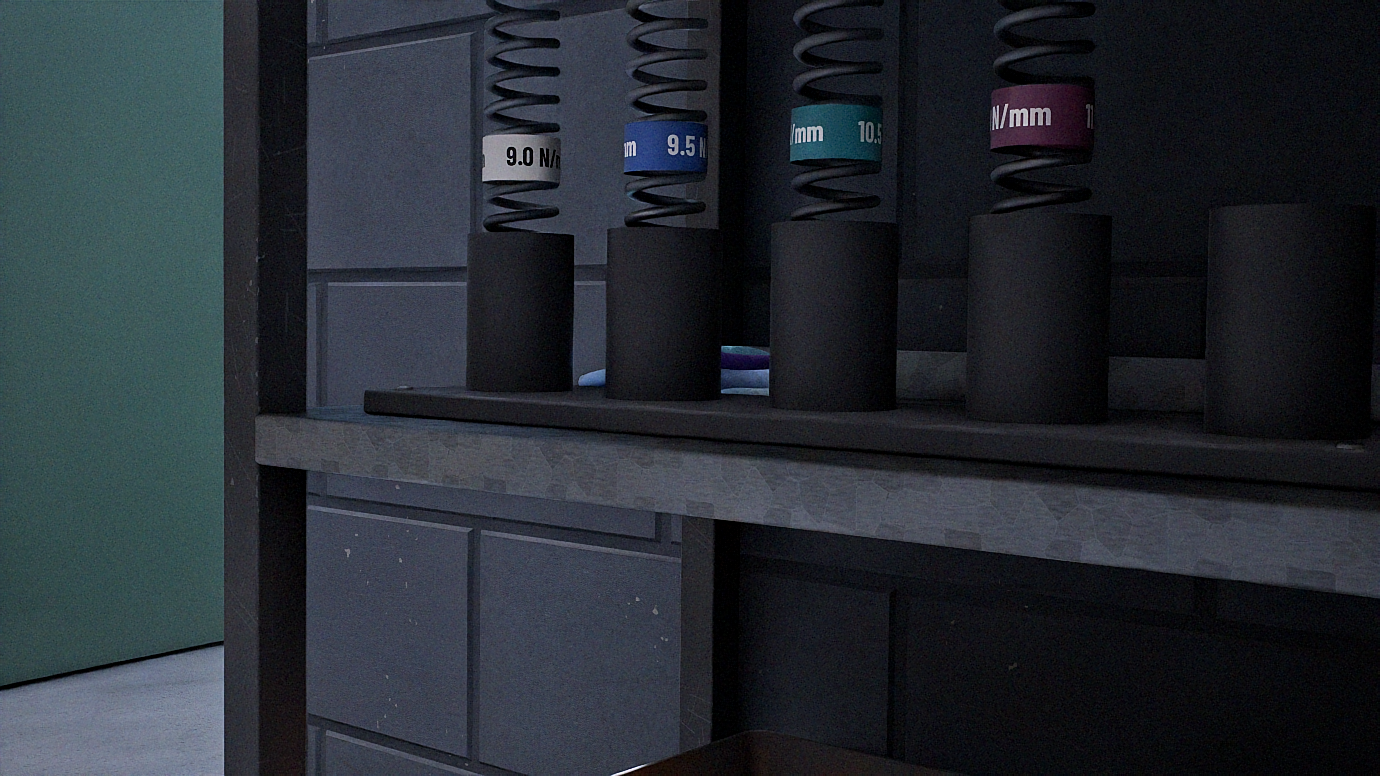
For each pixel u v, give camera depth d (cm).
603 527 115.5
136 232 245.2
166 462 251.3
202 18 254.1
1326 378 51.0
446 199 125.7
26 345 230.2
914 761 98.7
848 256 62.9
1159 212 87.5
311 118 136.8
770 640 105.8
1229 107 84.8
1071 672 91.6
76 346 237.1
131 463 245.9
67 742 202.4
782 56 103.9
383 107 130.4
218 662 249.3
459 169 124.6
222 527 261.0
